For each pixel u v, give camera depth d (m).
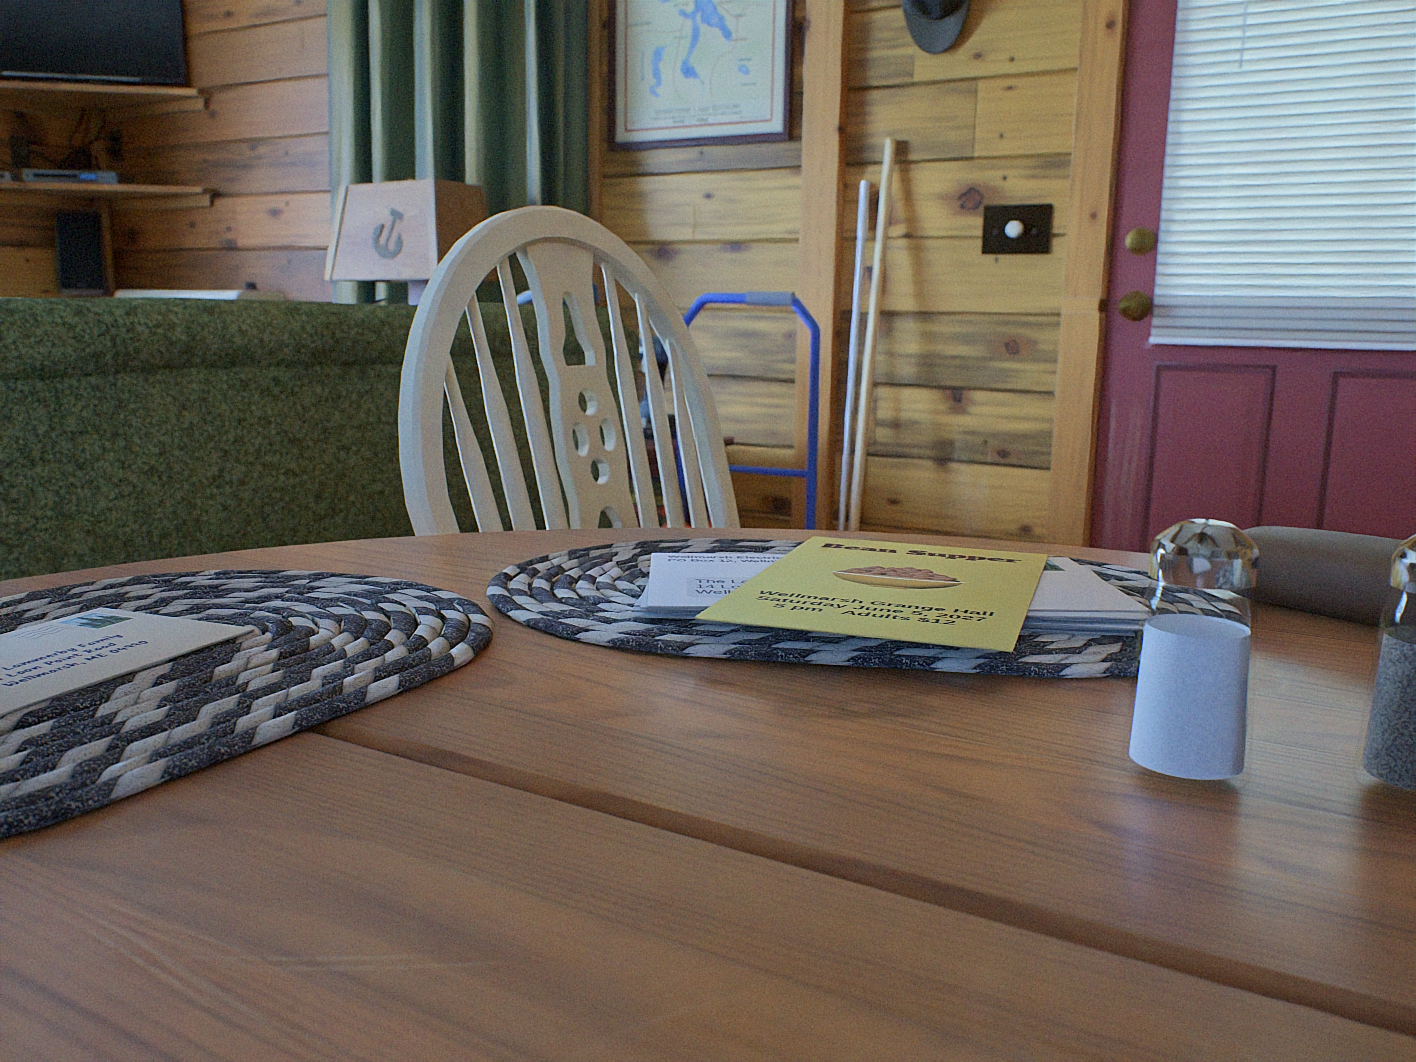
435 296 0.866
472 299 0.908
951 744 0.440
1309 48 2.445
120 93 4.113
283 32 3.953
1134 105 2.651
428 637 0.551
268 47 3.998
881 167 2.970
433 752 0.428
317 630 0.563
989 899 0.326
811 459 2.535
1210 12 2.529
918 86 2.894
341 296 3.779
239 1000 0.272
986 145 2.830
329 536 1.984
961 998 0.277
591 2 3.309
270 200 4.098
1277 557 0.647
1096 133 2.683
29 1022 0.262
